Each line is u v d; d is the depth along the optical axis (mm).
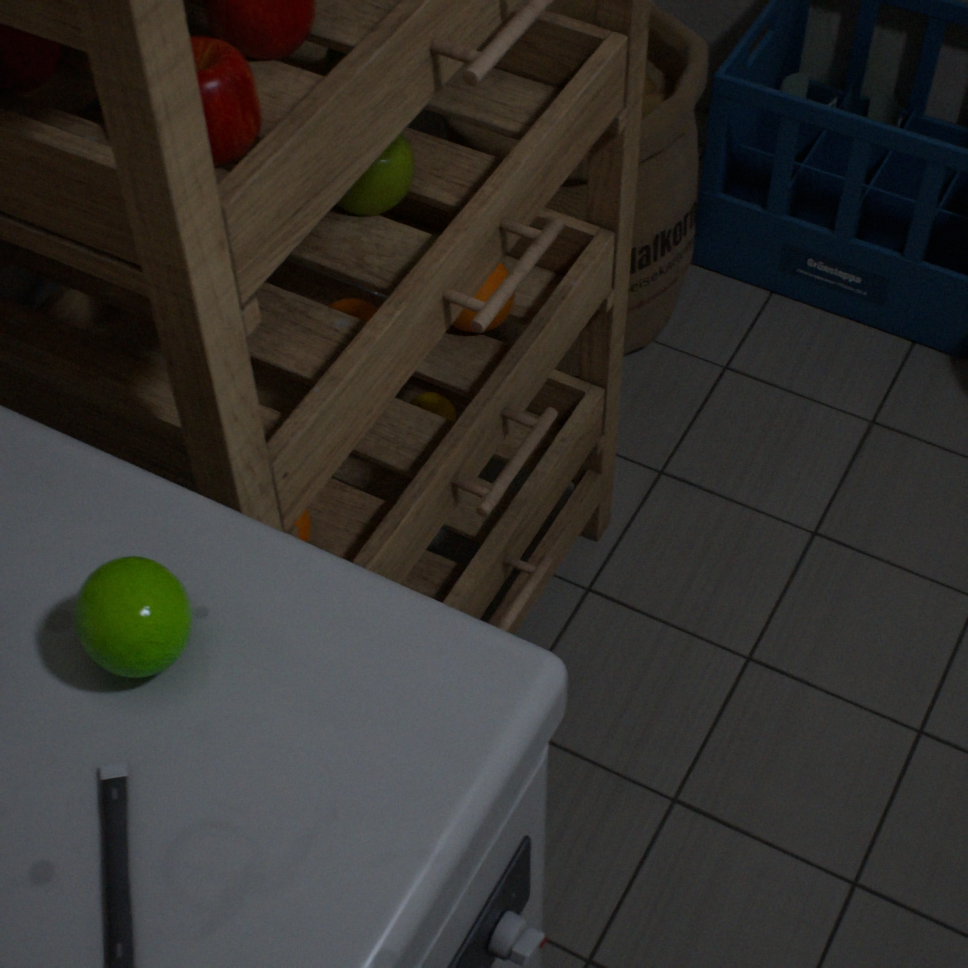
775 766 1680
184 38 752
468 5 1020
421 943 687
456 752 714
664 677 1753
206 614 764
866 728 1708
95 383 1068
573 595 1825
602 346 1615
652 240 1872
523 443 1358
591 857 1617
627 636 1788
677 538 1875
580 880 1601
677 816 1645
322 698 733
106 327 1502
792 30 2151
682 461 1951
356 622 760
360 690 736
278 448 1029
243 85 937
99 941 659
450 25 1007
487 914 788
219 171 964
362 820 693
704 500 1911
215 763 712
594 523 1847
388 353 1116
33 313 1202
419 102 1009
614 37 1310
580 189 1787
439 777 706
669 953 1550
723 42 2280
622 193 1452
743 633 1789
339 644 752
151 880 677
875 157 2130
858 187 1938
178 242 821
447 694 734
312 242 1248
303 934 660
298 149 894
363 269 1227
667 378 2040
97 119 1352
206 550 789
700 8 2257
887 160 2092
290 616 763
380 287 1217
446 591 1571
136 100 754
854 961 1542
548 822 1643
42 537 795
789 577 1839
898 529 1879
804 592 1823
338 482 1377
